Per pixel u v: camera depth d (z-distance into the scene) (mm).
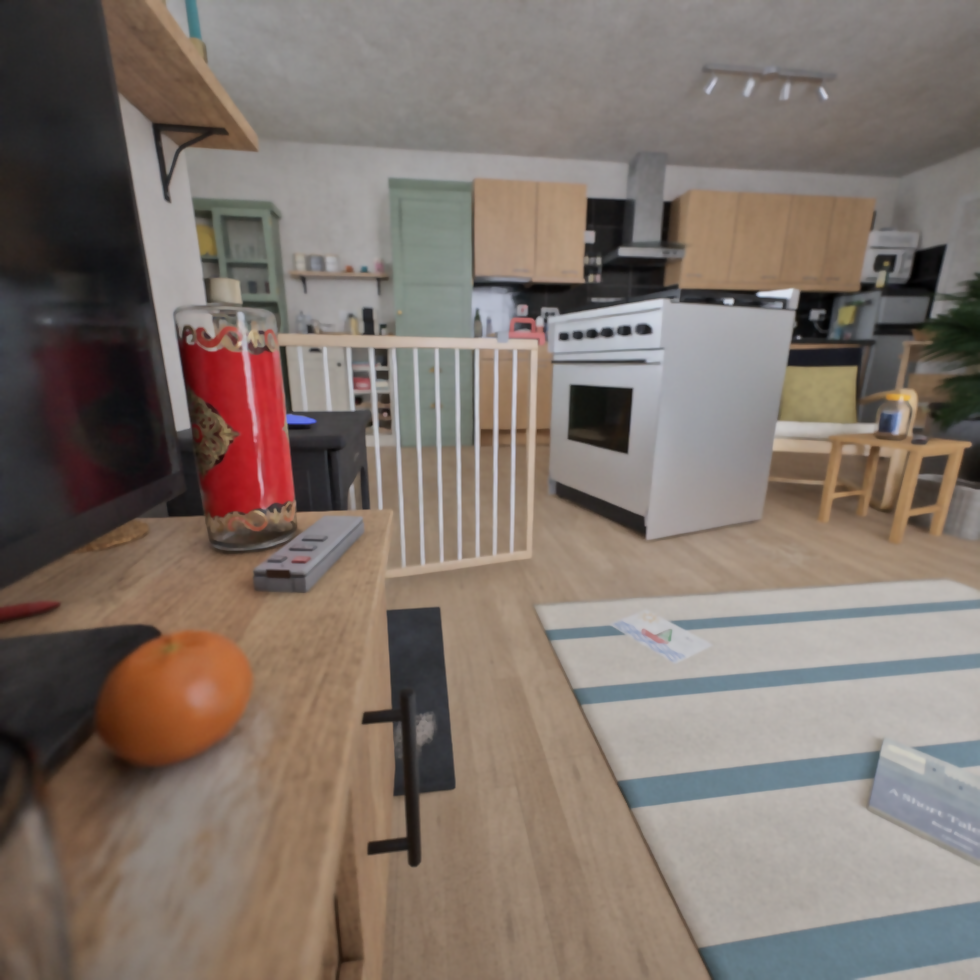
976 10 2450
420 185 3593
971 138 3815
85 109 367
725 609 1382
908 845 708
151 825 199
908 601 1435
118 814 204
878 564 1714
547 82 3038
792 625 1299
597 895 643
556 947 586
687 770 833
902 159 4189
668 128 3624
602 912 624
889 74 2972
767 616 1345
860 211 4306
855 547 1873
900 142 3871
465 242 3748
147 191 887
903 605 1411
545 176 4173
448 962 572
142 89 800
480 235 3925
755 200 4156
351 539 502
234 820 200
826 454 3827
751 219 4192
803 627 1289
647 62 2840
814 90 3136
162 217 935
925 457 2748
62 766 228
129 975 150
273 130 3675
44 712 245
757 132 3691
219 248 3742
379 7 2413
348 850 345
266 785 218
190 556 476
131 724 206
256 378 452
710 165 4292
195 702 215
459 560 1576
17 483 292
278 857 186
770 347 1936
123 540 508
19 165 303
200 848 190
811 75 2945
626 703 997
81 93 363
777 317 1912
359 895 357
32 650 298
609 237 4365
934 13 2467
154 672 215
